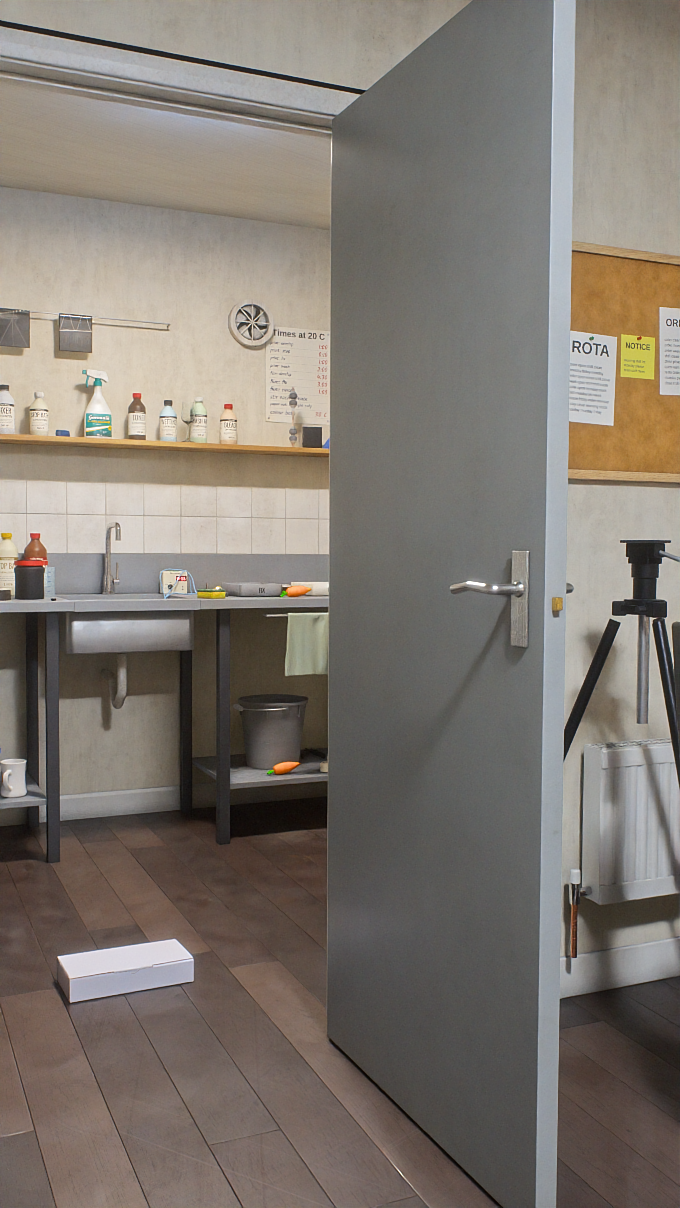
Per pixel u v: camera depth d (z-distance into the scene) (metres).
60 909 3.237
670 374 2.644
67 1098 2.124
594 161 2.546
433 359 1.921
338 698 2.304
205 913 3.207
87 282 4.243
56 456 4.228
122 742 4.386
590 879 2.562
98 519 4.299
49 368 4.201
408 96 1.987
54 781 3.704
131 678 4.388
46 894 3.376
